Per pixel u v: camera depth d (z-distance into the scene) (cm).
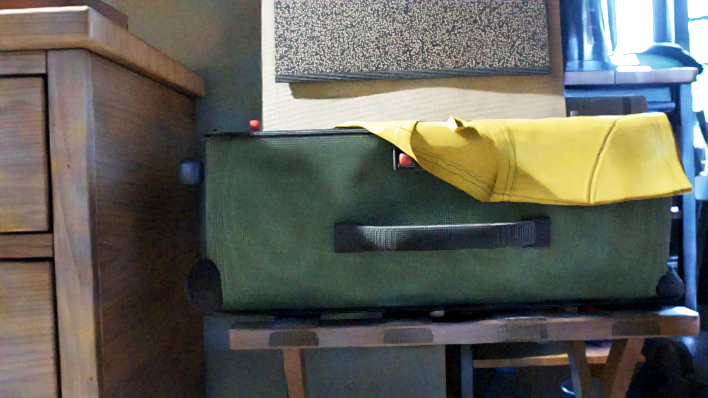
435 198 71.2
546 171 69.1
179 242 101.8
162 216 93.4
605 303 71.0
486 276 71.4
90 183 68.6
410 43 102.8
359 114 103.0
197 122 116.7
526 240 69.1
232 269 72.0
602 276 71.3
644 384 101.3
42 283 68.0
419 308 71.2
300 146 71.4
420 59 102.8
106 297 71.9
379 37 102.9
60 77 67.7
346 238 70.9
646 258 71.2
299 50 103.3
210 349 117.7
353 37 103.0
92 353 68.4
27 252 68.2
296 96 103.3
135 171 82.6
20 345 68.2
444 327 69.6
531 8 103.2
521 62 102.7
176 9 116.2
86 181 68.0
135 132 83.0
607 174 68.5
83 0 69.9
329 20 103.4
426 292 71.7
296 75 102.7
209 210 73.4
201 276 72.7
